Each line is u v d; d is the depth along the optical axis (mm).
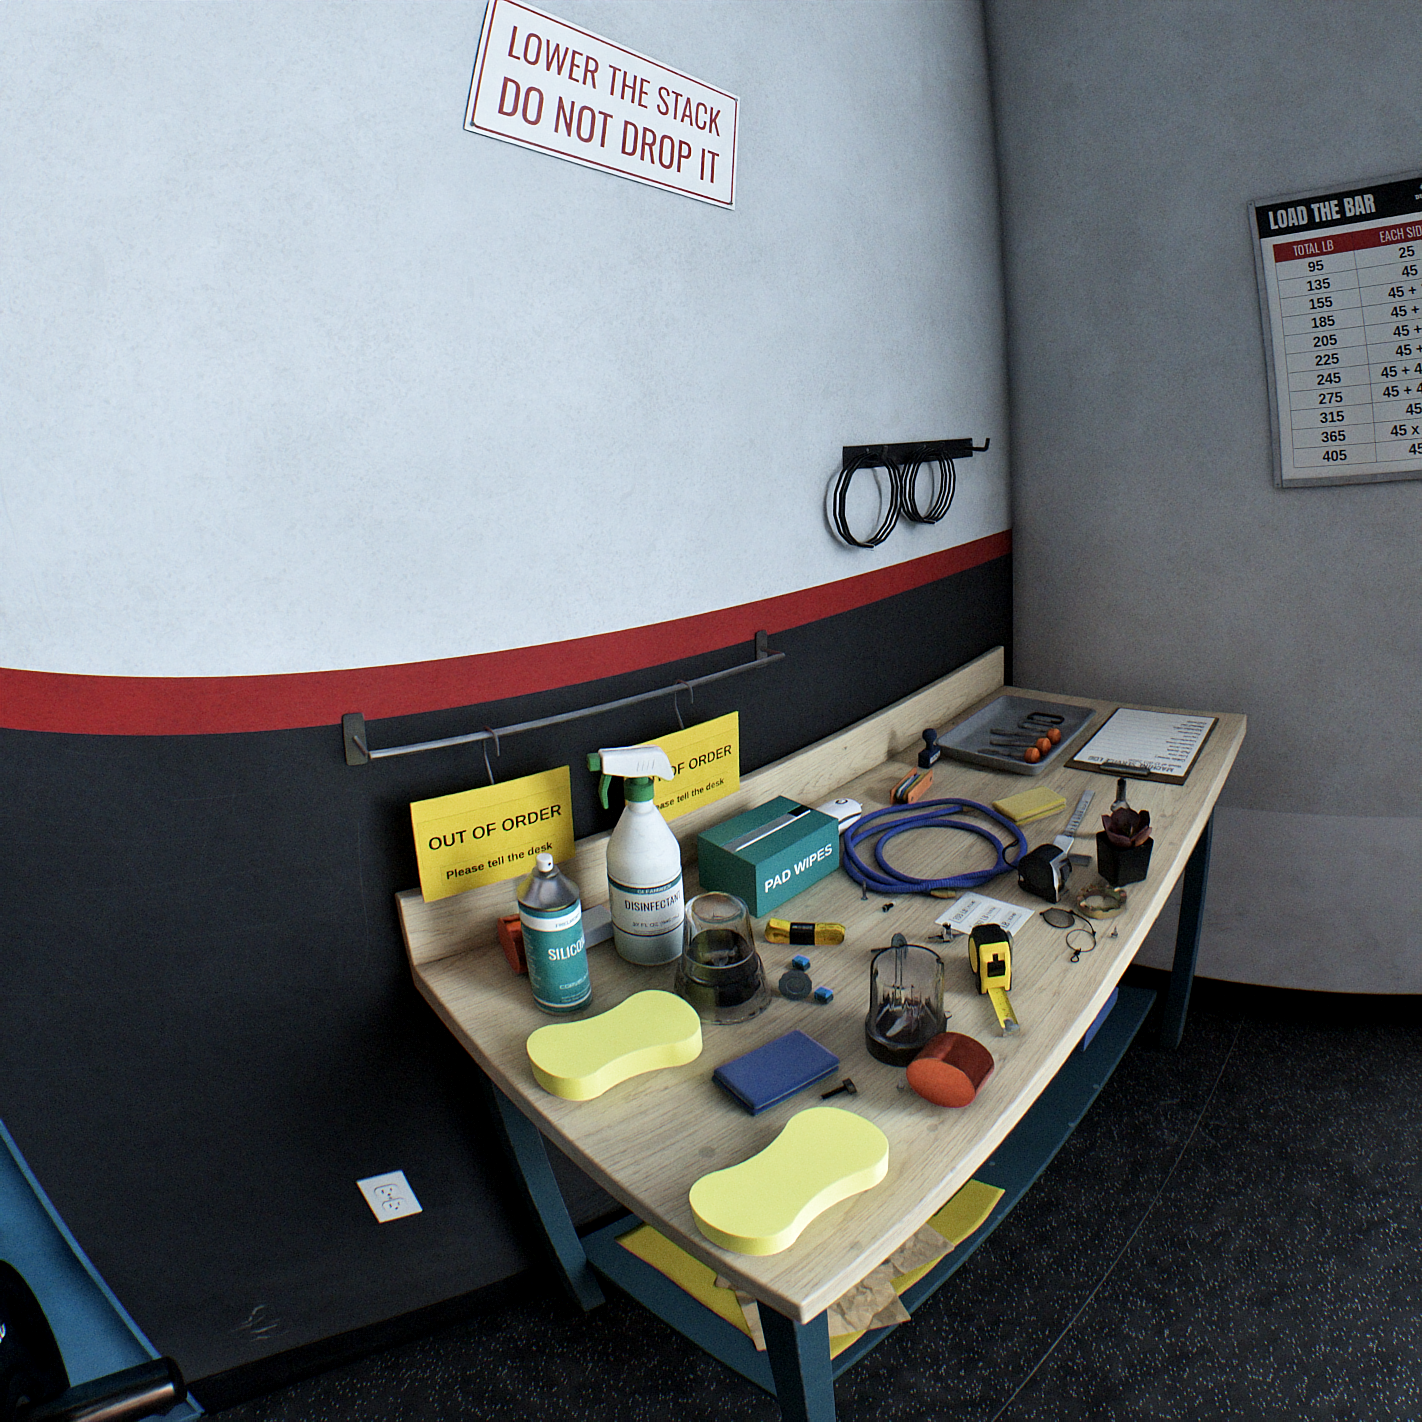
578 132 942
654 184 1036
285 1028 347
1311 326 1398
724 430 1067
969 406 1660
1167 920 1218
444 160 785
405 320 719
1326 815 1104
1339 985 915
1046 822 914
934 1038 430
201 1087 223
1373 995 852
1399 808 1014
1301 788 1158
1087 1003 502
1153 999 1010
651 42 1074
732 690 973
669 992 534
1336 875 1038
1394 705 1099
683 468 992
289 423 597
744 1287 165
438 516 704
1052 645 1601
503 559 753
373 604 621
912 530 1403
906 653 1319
